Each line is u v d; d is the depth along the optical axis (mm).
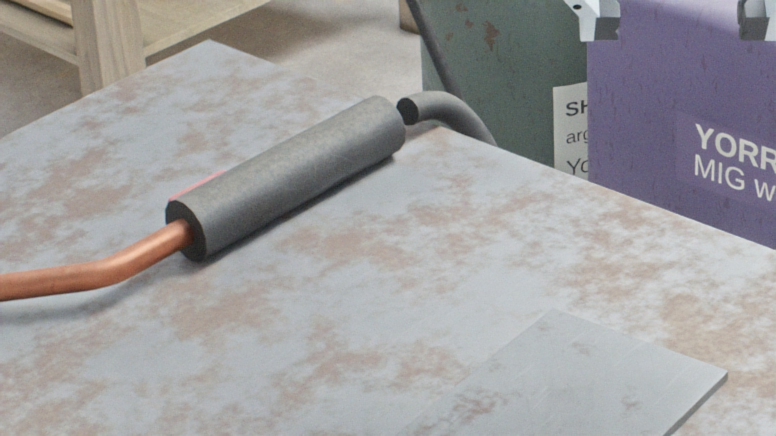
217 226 751
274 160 787
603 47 1081
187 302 730
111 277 713
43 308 717
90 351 690
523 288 756
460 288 753
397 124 845
